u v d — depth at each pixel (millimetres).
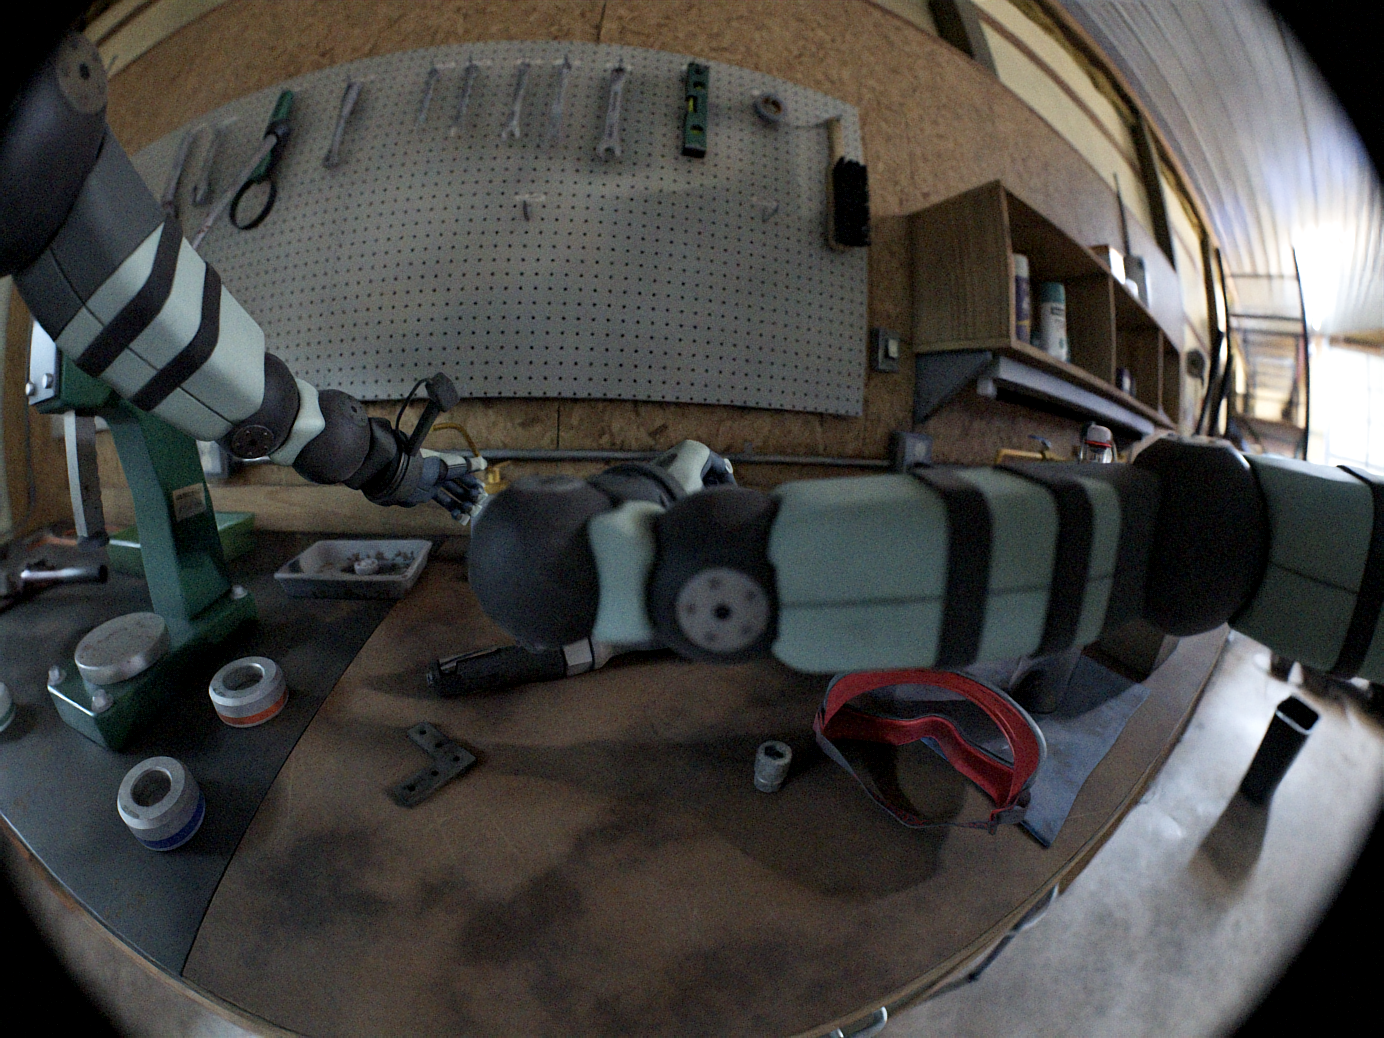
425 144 542
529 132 586
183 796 101
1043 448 1081
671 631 146
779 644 139
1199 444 88
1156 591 101
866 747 276
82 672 99
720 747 284
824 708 270
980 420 980
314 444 228
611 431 770
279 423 190
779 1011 97
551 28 546
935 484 130
